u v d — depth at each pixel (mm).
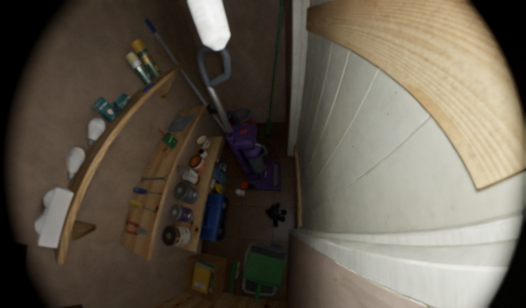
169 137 492
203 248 924
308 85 508
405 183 95
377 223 134
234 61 901
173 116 675
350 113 208
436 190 57
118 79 292
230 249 908
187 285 629
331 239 207
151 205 391
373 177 153
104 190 288
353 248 104
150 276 406
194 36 668
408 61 57
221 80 379
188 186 653
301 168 821
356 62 154
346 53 174
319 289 161
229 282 768
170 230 513
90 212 221
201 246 925
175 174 720
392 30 58
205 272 703
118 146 352
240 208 1079
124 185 381
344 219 234
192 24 579
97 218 244
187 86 761
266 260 668
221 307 529
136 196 421
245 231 973
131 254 349
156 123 552
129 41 269
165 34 441
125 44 258
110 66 238
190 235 605
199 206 698
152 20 322
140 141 464
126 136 386
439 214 51
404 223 89
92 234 210
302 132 752
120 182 362
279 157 1295
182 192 620
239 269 820
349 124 217
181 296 534
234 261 810
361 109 171
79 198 127
